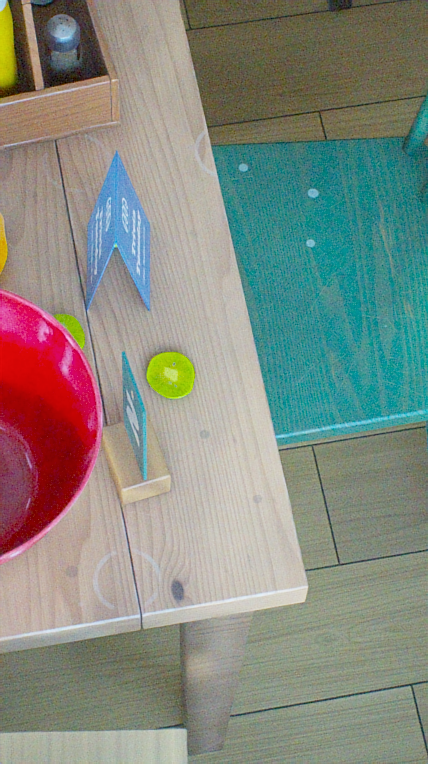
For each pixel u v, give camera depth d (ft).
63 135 6.698
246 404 6.293
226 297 6.462
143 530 6.094
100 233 6.296
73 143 6.708
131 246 6.236
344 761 8.293
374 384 7.413
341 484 8.850
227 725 7.943
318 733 8.343
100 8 6.958
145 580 6.022
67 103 6.534
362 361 7.454
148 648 8.488
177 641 8.505
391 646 8.522
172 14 6.955
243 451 6.221
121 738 5.669
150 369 6.306
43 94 6.459
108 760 5.640
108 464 6.153
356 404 7.374
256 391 6.314
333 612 8.583
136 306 6.438
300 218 7.723
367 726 8.363
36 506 6.073
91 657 8.463
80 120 6.645
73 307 6.430
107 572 6.030
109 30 6.918
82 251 6.523
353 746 8.323
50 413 6.088
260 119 9.697
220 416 6.272
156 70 6.849
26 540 5.959
